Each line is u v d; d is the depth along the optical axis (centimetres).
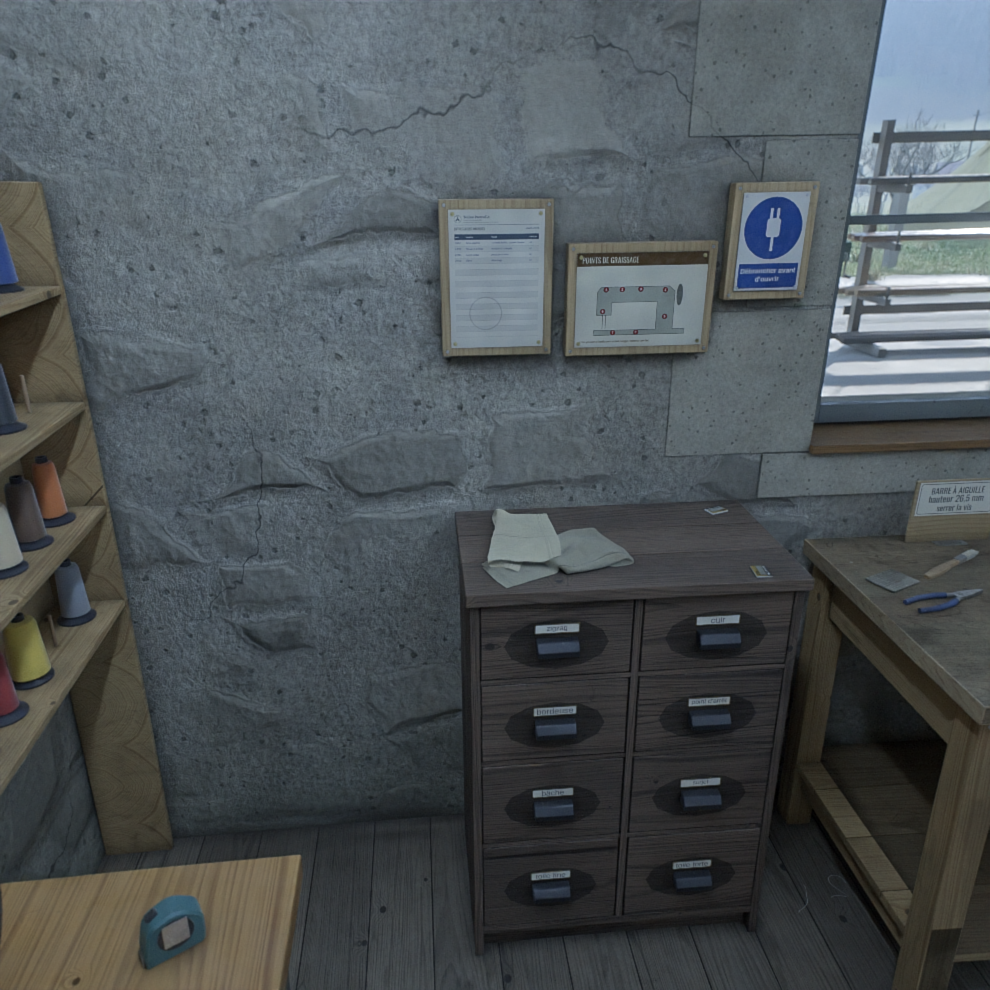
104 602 198.7
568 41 168.0
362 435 194.8
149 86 163.8
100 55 161.1
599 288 183.6
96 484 188.8
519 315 184.1
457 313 182.5
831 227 187.1
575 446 201.3
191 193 171.6
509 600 161.3
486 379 192.6
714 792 185.9
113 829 225.6
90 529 181.7
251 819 234.2
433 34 165.1
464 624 187.6
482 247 177.7
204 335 182.6
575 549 174.0
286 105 167.2
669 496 209.0
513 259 179.3
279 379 187.8
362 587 210.1
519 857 188.8
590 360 193.4
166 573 203.2
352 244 178.4
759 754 184.4
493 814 183.4
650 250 181.8
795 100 176.3
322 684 219.8
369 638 215.9
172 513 197.5
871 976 194.9
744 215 180.7
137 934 107.2
